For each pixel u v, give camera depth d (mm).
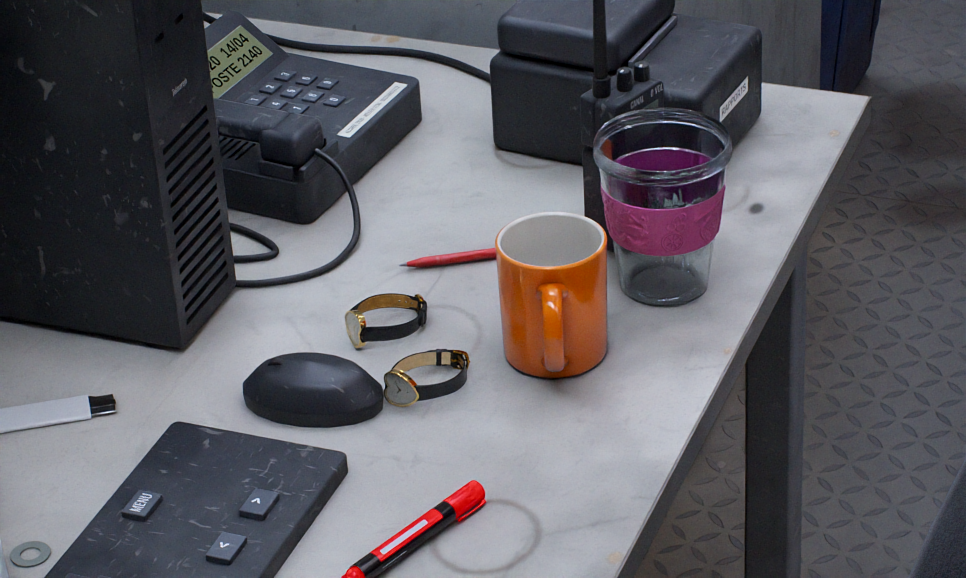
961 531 1342
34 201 1831
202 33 1810
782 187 2025
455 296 1910
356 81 2138
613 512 1670
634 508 1673
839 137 2091
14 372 1851
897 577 2772
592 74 2025
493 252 1947
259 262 1967
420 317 1864
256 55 2164
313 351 1855
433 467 1723
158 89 1759
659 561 2817
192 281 1855
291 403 1767
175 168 1810
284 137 1986
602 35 1866
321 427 1771
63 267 1855
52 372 1848
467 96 2187
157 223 1799
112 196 1801
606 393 1789
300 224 2014
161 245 1809
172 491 1691
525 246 1825
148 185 1784
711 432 3023
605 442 1738
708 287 1902
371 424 1771
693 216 1830
